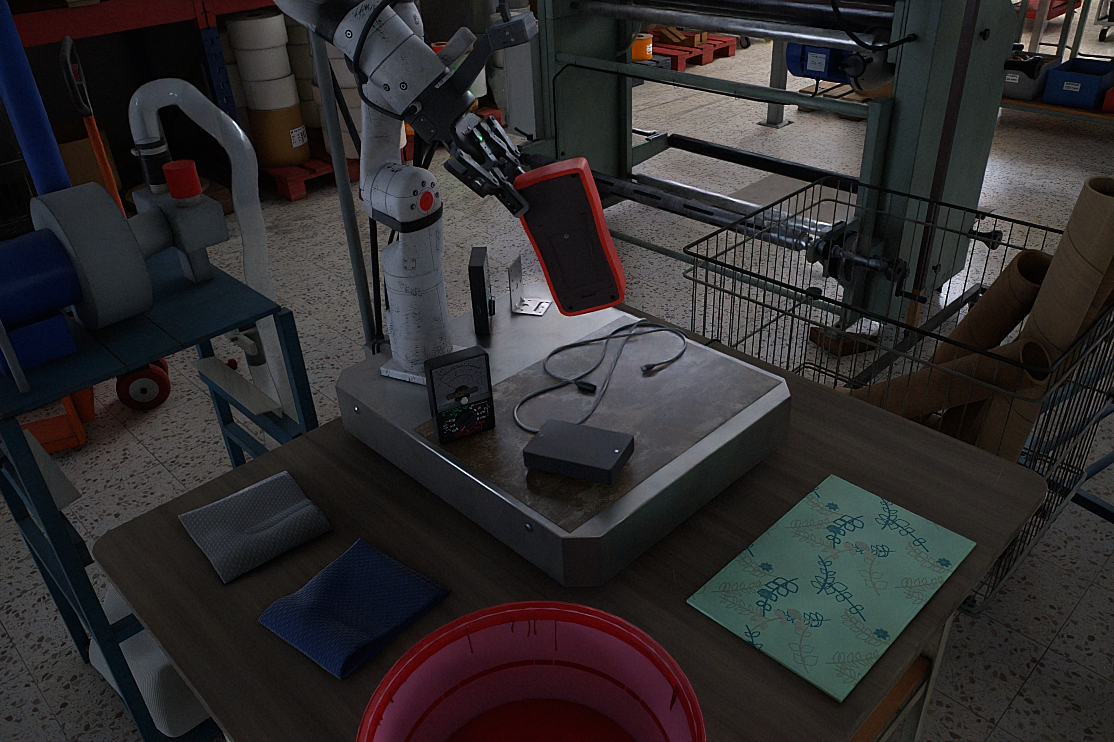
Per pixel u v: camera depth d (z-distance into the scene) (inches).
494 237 175.25
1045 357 65.57
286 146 198.73
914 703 60.69
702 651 42.84
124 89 213.52
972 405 81.79
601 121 170.81
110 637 66.05
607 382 55.10
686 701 35.04
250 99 193.85
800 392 61.67
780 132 225.20
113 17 165.25
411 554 49.51
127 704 69.31
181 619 46.10
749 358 65.85
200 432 121.54
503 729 39.37
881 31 123.89
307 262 168.86
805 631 43.42
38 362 60.54
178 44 218.59
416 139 52.43
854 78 126.30
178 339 63.08
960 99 110.46
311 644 43.32
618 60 168.18
